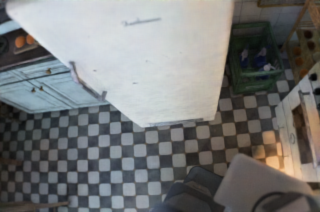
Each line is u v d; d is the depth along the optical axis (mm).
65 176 1842
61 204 1656
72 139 1932
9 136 2058
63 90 1542
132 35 648
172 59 799
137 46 706
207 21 605
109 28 608
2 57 1208
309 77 991
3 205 1387
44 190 1833
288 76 1784
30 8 491
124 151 1826
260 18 1534
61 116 2018
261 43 1791
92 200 1745
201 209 556
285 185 587
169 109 1362
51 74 1315
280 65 1450
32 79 1333
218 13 573
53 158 1909
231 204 599
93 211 1717
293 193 463
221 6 546
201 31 649
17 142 2021
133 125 1879
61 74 1310
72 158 1880
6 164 1796
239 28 1608
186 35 665
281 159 1606
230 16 591
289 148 1410
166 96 1150
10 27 845
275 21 1563
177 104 1282
